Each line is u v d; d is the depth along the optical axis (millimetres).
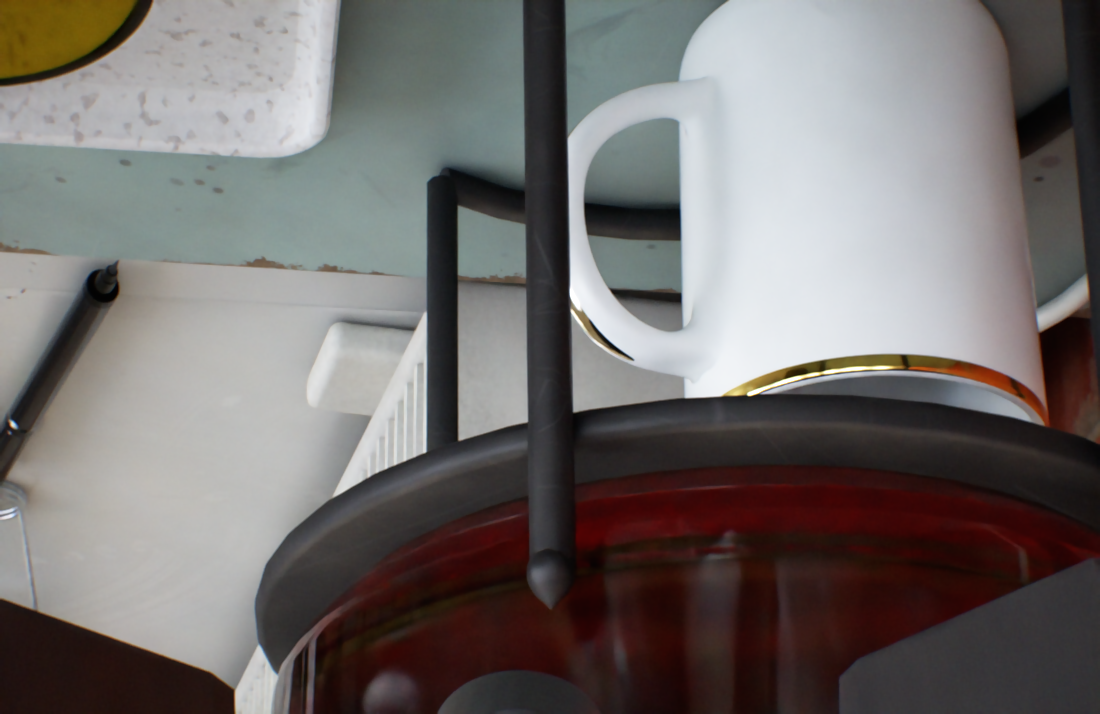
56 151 666
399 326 796
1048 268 724
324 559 496
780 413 447
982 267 572
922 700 203
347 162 672
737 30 602
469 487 468
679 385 743
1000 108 600
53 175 676
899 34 589
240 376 824
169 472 886
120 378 824
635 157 671
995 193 585
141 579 968
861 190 572
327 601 514
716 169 594
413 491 469
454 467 463
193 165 672
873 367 554
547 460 443
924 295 562
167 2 601
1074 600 168
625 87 642
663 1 610
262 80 630
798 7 594
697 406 449
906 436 451
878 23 589
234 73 627
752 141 587
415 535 486
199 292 775
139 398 837
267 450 872
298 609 518
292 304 784
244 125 637
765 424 447
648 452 456
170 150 634
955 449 456
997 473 465
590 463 459
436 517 479
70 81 630
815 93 584
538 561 435
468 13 614
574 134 586
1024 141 652
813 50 588
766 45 594
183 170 674
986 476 466
